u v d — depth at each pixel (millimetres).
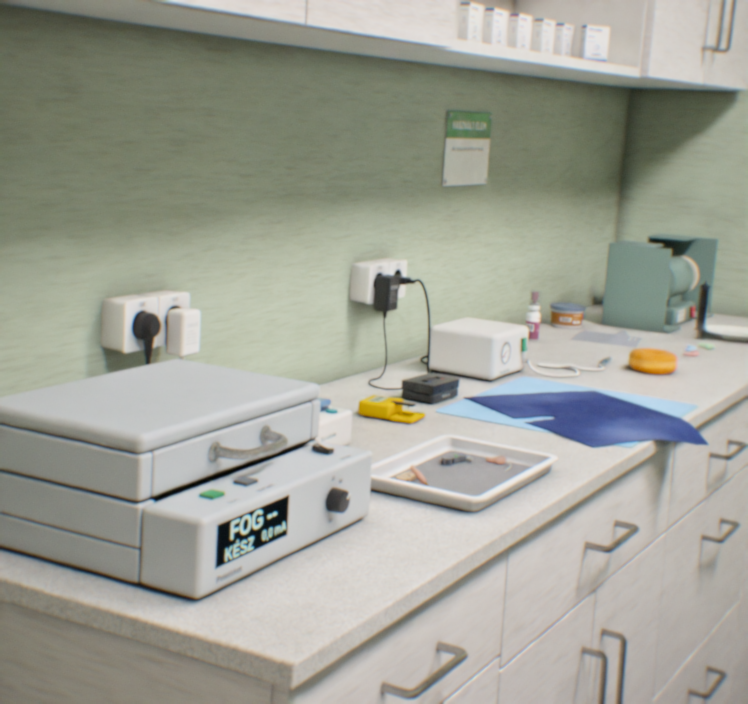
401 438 1964
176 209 1891
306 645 1199
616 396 2352
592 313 3360
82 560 1345
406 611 1347
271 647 1190
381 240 2440
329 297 2301
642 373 2593
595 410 2216
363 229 2375
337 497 1462
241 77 1988
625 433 2065
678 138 3494
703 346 2937
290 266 2176
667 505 2226
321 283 2271
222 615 1256
